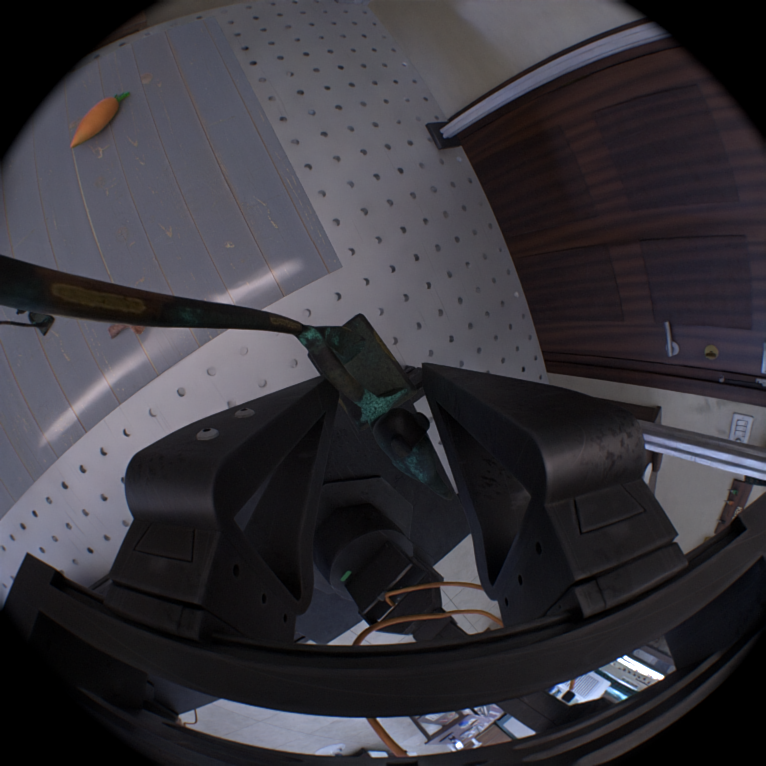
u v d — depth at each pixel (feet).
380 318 1.591
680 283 2.110
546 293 3.686
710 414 2.365
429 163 1.601
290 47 1.060
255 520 0.237
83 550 0.936
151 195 0.963
